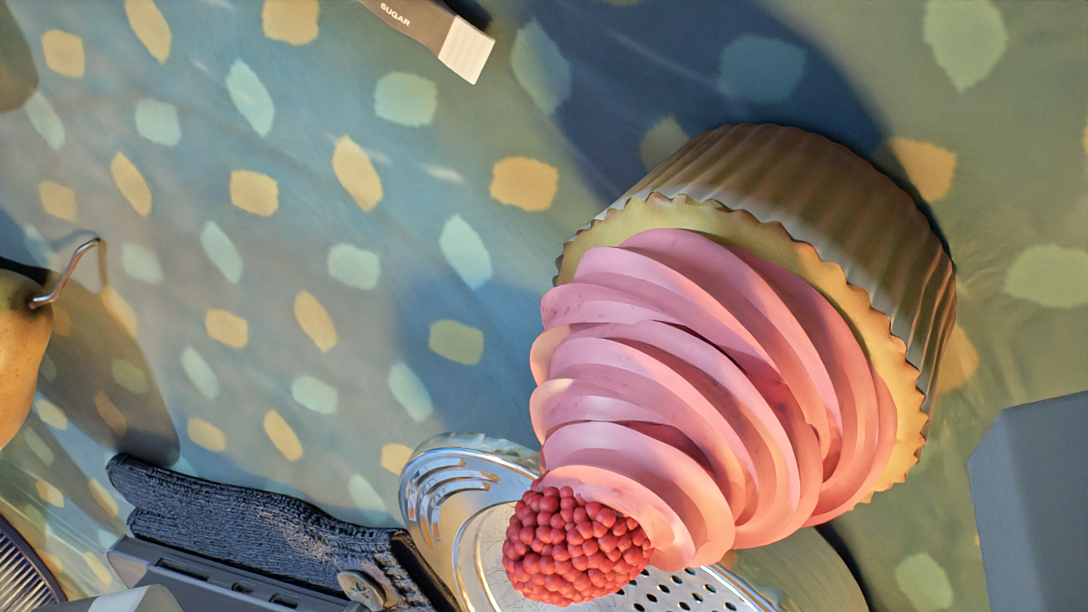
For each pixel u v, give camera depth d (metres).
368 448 0.405
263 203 0.359
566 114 0.287
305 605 0.442
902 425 0.244
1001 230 0.249
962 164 0.245
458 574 0.356
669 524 0.233
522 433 0.362
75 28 0.355
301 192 0.348
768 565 0.309
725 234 0.238
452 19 0.280
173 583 0.479
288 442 0.427
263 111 0.336
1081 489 0.063
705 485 0.230
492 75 0.291
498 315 0.337
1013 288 0.256
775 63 0.253
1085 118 0.228
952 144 0.244
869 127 0.251
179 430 0.460
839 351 0.234
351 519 0.436
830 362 0.232
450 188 0.319
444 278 0.339
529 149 0.298
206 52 0.334
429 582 0.430
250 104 0.337
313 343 0.386
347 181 0.336
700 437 0.231
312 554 0.443
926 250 0.251
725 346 0.232
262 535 0.454
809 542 0.316
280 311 0.385
